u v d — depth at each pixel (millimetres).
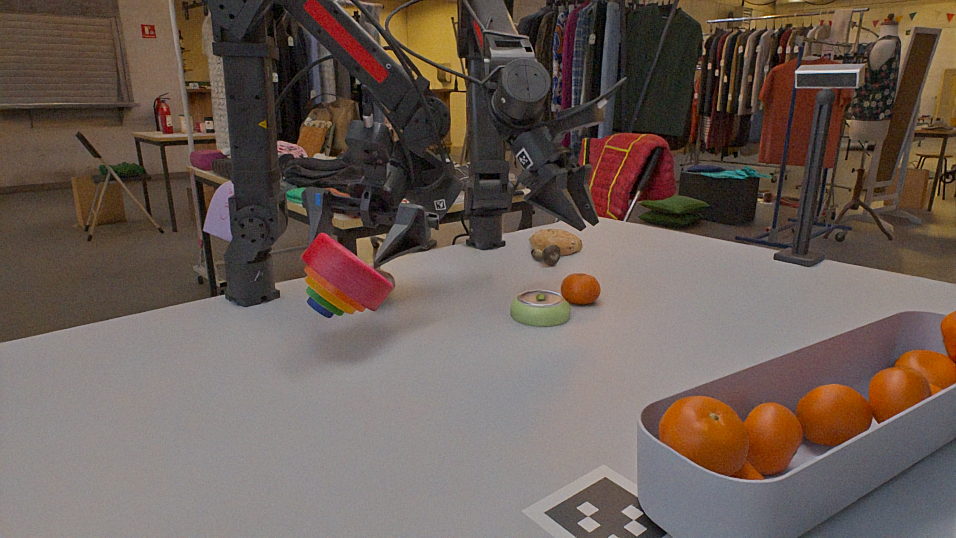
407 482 434
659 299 813
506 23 888
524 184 726
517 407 536
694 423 351
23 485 430
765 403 438
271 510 405
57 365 617
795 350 491
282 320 738
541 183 743
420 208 673
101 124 6922
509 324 726
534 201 768
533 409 533
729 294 833
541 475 442
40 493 422
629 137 2715
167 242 4423
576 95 3103
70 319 2943
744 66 5073
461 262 986
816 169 943
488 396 556
